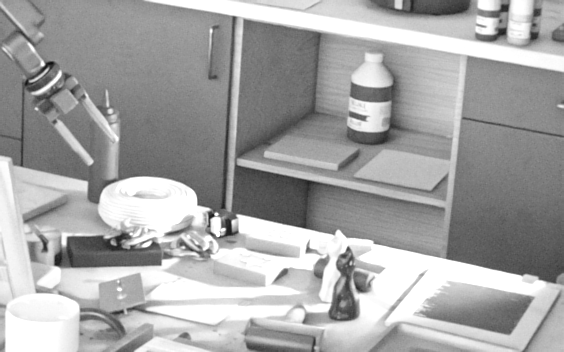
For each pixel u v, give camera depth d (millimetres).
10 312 2317
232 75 4139
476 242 3965
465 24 3956
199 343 2405
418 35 3851
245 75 4164
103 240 2768
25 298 2365
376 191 4074
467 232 3968
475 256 3976
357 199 4672
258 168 4193
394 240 4658
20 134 4431
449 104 4480
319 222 4742
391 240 4662
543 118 3812
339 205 4700
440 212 4577
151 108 4240
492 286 2740
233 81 4142
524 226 3903
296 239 2848
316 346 2436
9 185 2350
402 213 4626
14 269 2447
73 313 2328
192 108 4190
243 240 2888
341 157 4215
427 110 4511
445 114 4492
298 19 3967
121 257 2728
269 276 2699
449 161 4275
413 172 4170
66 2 4260
